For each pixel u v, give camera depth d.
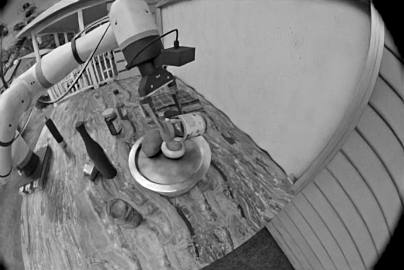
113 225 0.369
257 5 0.311
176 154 0.429
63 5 1.090
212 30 0.588
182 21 0.770
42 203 0.360
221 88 0.735
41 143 0.644
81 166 0.535
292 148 0.448
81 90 2.810
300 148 0.411
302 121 0.375
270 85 0.448
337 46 0.166
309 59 0.269
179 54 0.236
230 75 0.635
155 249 0.326
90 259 0.261
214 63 0.699
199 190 0.474
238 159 0.564
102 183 0.483
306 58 0.278
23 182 0.363
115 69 4.214
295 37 0.272
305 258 0.498
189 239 0.352
